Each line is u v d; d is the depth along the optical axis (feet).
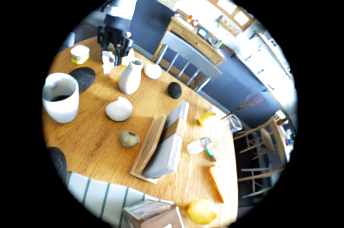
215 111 1.667
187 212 0.834
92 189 0.622
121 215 0.620
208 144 0.991
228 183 1.223
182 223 0.429
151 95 1.342
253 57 4.433
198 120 1.504
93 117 0.869
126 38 1.005
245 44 4.540
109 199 0.641
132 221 0.424
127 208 0.603
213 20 4.264
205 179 1.099
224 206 1.026
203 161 1.213
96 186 0.644
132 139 0.811
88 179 0.641
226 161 1.406
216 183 1.082
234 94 6.427
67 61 0.981
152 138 0.832
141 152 0.891
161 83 1.570
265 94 5.848
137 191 0.752
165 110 1.329
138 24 5.076
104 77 1.128
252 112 6.921
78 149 0.701
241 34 4.315
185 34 4.071
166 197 0.828
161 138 0.843
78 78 0.844
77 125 0.774
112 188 0.686
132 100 1.161
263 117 6.933
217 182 1.094
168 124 0.882
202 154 1.260
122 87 1.045
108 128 0.889
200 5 3.979
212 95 6.875
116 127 0.929
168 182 0.903
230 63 5.320
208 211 0.690
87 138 0.769
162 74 1.703
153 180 0.821
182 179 0.979
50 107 0.508
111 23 0.873
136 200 0.716
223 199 1.016
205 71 2.250
